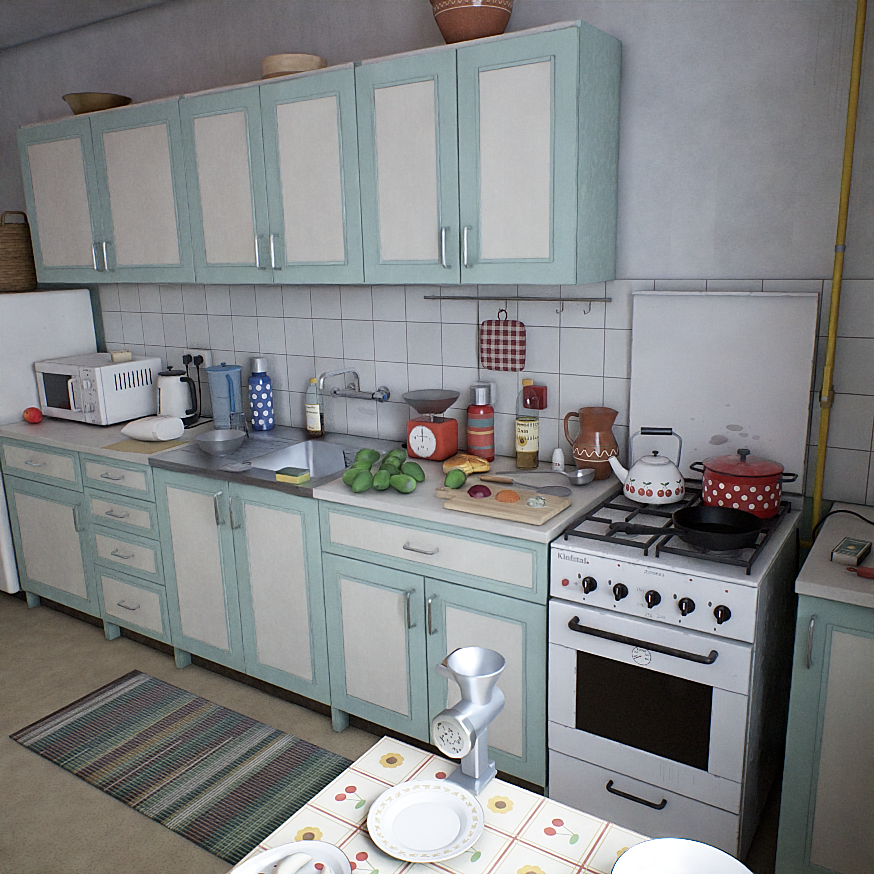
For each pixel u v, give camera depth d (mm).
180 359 3570
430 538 2234
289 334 3171
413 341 2845
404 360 2884
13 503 3490
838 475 2160
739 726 1823
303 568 2548
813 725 1749
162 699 2861
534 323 2567
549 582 2069
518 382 2644
